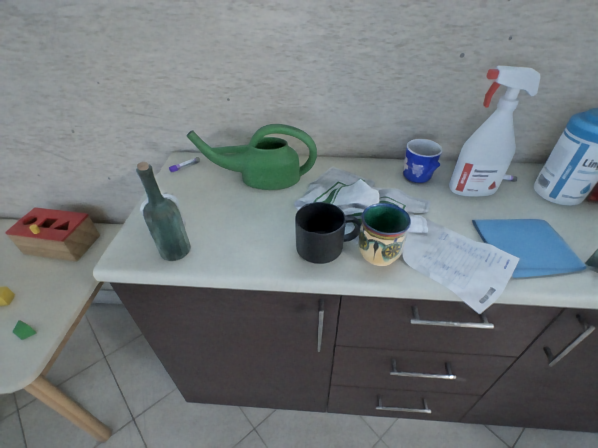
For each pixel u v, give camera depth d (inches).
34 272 39.02
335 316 27.70
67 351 52.94
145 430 44.76
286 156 30.15
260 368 35.53
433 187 31.91
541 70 29.01
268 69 30.57
